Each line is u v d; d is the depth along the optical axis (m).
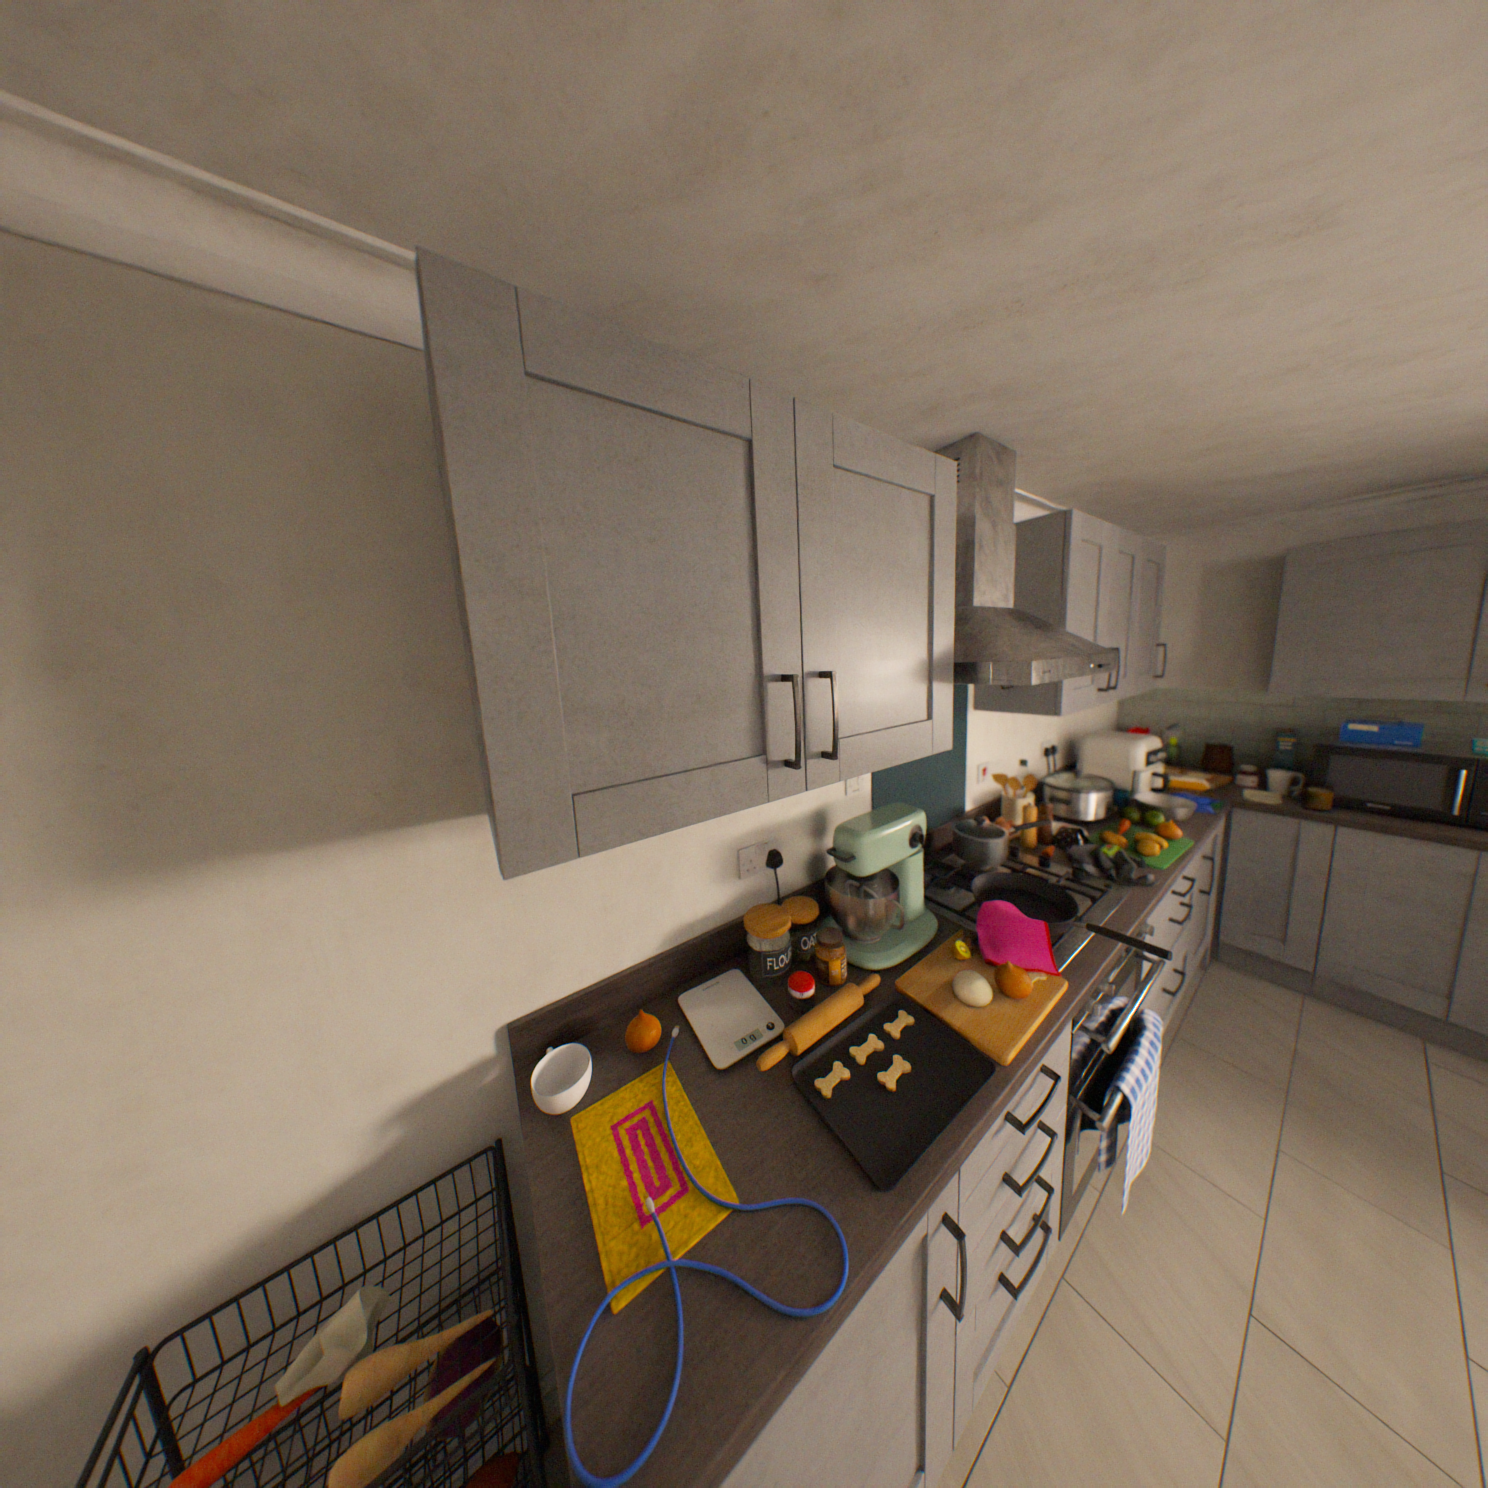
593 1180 0.663
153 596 0.560
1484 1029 1.611
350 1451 0.540
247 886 0.631
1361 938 1.822
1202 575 2.473
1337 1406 0.938
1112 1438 0.914
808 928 1.253
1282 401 1.125
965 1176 0.750
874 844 1.081
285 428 0.613
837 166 0.531
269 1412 0.583
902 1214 0.609
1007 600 1.375
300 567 0.634
